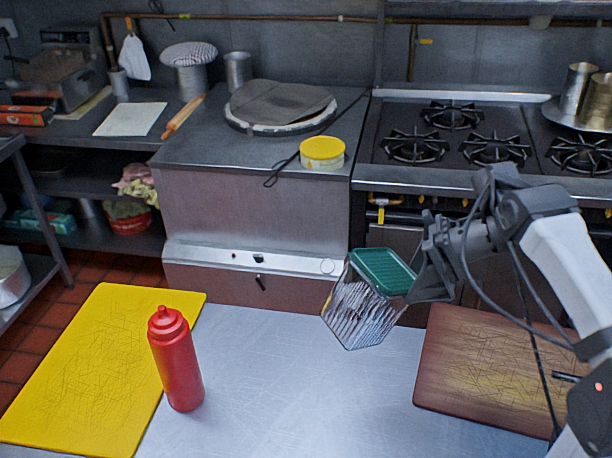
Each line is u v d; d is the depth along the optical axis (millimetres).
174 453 976
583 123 1909
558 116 1976
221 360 1149
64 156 2698
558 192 660
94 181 2479
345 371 1110
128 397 1067
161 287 2680
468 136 1930
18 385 2220
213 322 1243
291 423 1016
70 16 2588
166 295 1308
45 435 1006
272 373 1115
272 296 2095
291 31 2403
